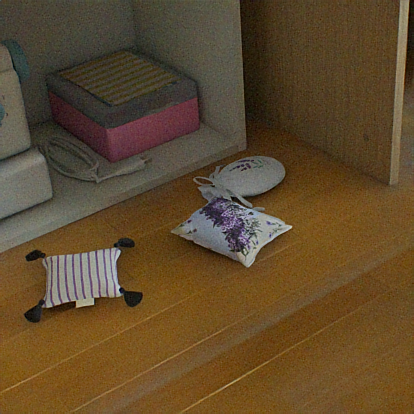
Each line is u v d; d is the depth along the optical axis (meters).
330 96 1.281
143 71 1.390
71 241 1.176
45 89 1.428
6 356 0.988
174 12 1.358
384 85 1.178
